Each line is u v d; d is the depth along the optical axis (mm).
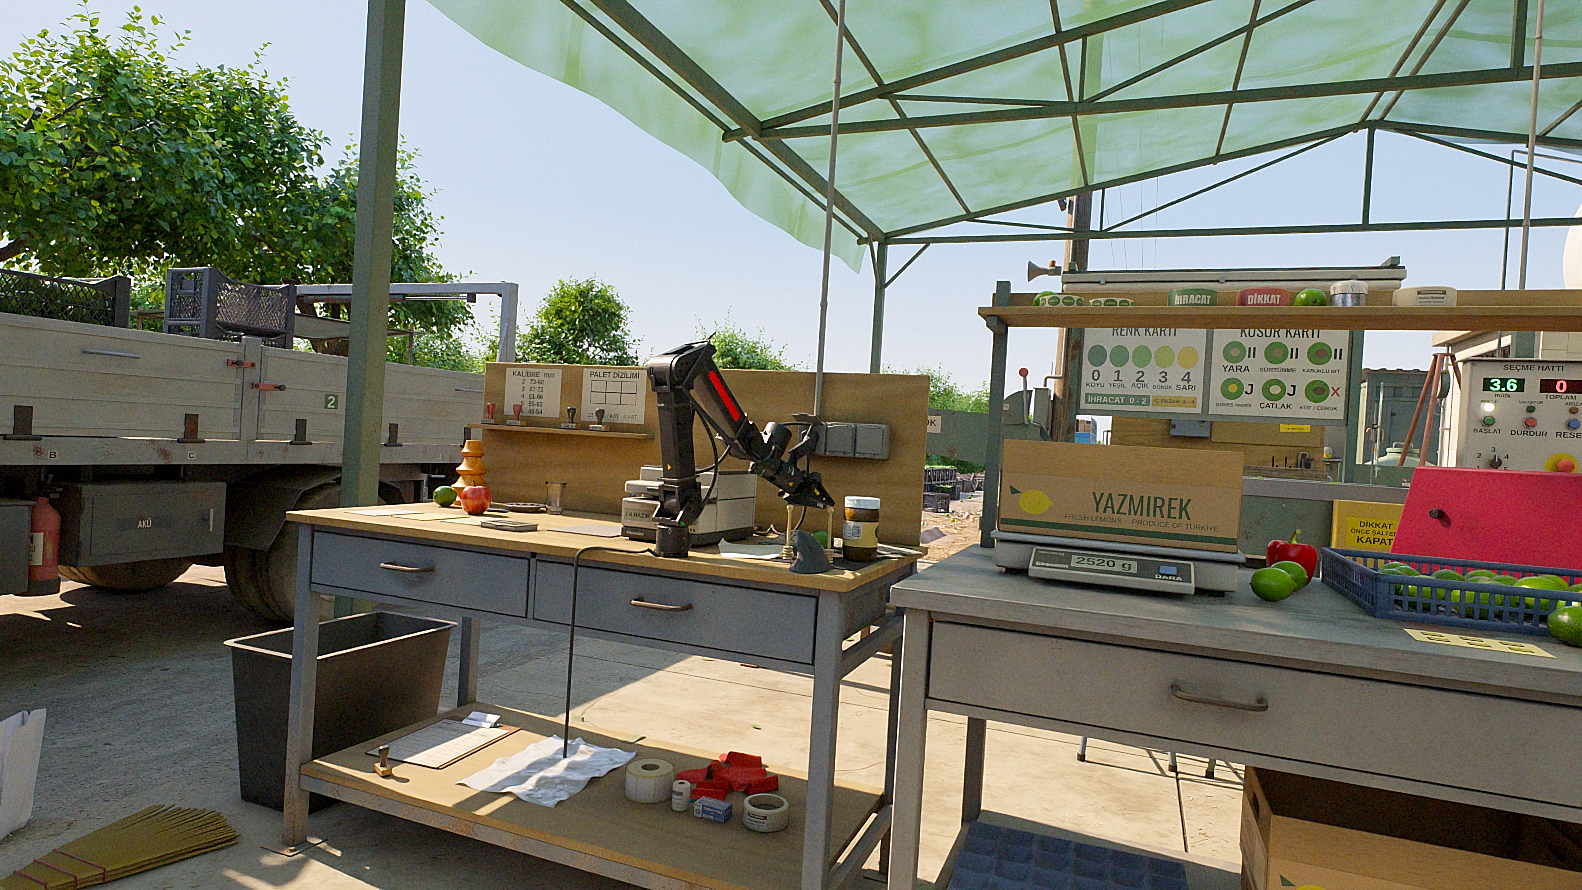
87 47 10574
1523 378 2802
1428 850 1191
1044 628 1314
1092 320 1874
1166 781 2821
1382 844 1211
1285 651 1171
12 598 4354
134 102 9720
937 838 2310
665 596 1691
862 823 1945
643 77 4619
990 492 2005
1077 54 5067
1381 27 5154
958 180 6957
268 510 3873
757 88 4960
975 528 11318
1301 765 1186
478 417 4876
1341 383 3729
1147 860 1586
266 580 3881
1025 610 1298
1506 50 5285
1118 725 1270
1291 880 1250
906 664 1385
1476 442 2846
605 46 4275
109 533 3212
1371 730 1153
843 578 1552
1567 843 1233
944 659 1366
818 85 5026
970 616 1356
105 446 3123
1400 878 1203
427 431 4532
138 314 11423
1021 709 1321
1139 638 1265
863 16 4392
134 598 4516
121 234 11977
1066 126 6115
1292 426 6652
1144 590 1493
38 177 9201
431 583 1910
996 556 1591
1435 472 2019
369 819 2223
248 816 2200
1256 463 6747
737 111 5060
